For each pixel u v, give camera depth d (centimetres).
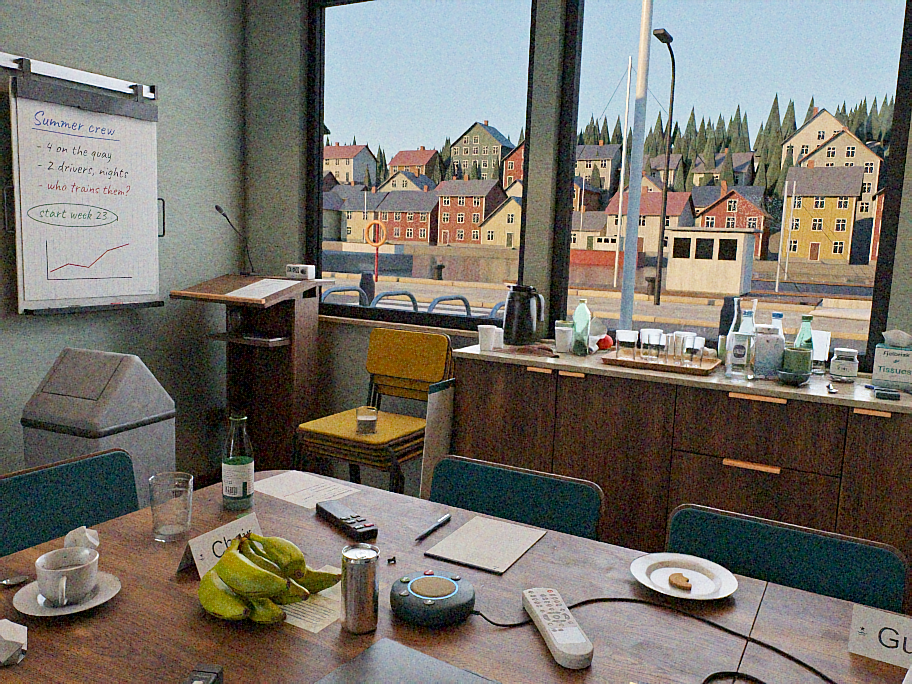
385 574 121.8
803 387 223.7
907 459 205.3
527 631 105.7
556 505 154.4
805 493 219.0
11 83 265.8
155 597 111.3
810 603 117.4
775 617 112.5
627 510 246.4
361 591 102.0
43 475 148.6
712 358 260.6
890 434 206.7
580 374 247.2
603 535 251.5
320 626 104.8
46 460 252.2
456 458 167.0
